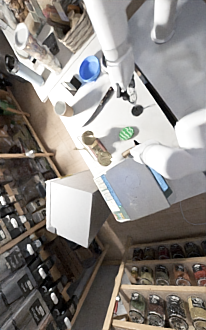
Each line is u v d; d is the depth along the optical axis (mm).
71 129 901
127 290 1050
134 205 647
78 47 778
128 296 1054
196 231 1372
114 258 1865
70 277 1558
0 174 1235
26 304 954
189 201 1363
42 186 1418
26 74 813
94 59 748
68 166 1988
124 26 268
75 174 1366
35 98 2084
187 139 264
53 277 1086
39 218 1323
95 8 231
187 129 254
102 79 760
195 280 1054
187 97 656
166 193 618
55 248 1587
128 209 663
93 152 817
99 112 796
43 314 879
